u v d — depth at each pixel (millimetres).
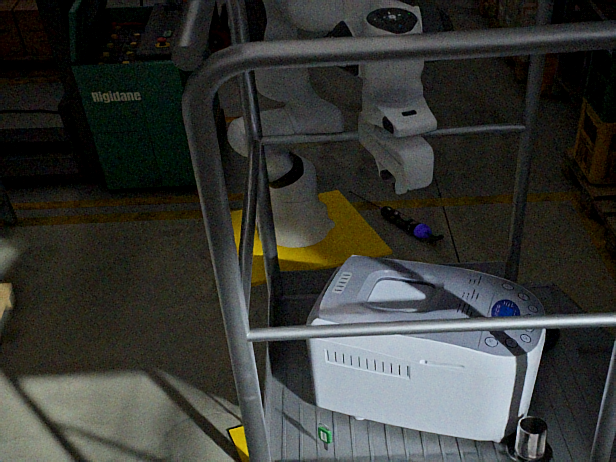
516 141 4502
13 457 2815
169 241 3839
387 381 1490
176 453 2788
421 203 4021
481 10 6084
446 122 4730
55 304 3484
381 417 1566
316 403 1615
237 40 1515
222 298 1110
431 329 1163
